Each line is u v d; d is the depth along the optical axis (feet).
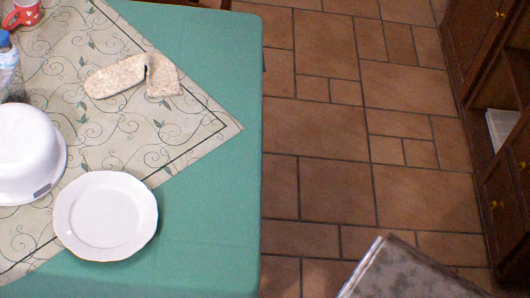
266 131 8.051
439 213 7.682
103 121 4.657
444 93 8.981
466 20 8.386
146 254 4.068
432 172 8.058
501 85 8.012
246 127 4.832
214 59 5.216
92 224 4.107
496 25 7.443
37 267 3.879
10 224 4.022
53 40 5.082
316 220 7.364
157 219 4.158
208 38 5.356
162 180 4.427
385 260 3.451
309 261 7.022
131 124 4.680
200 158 4.595
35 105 4.649
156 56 5.101
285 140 8.010
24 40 5.037
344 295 3.623
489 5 7.680
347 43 9.290
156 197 4.341
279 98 8.426
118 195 4.273
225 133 4.762
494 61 7.630
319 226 7.321
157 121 4.734
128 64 5.006
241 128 4.814
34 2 5.181
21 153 4.041
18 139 4.107
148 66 4.877
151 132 4.664
